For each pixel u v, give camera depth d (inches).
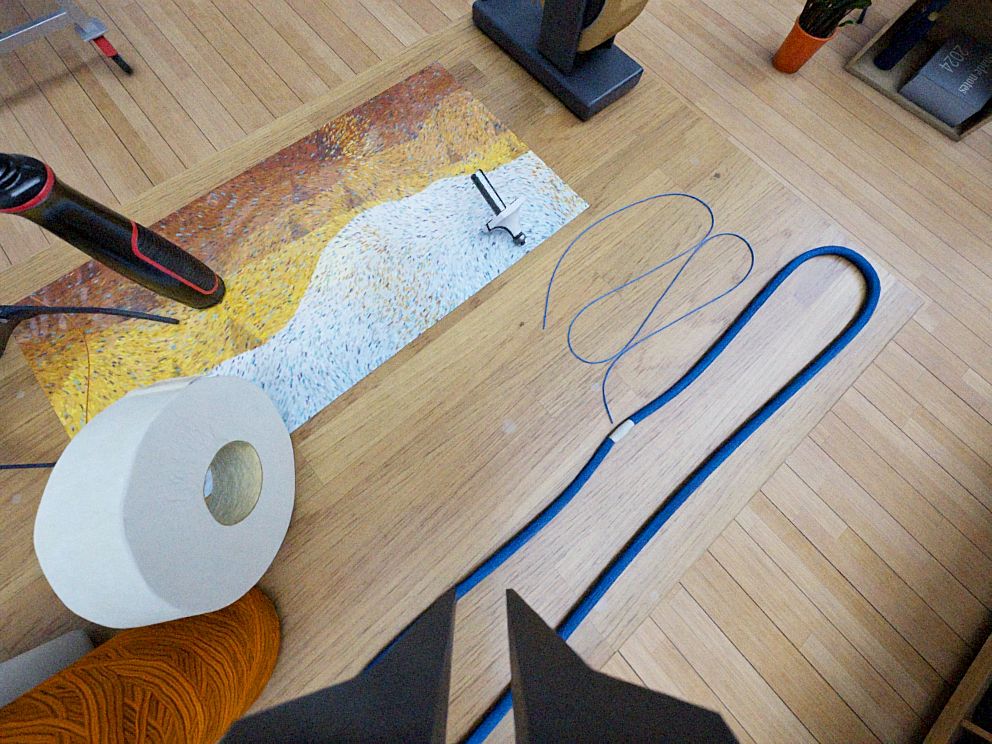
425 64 15.17
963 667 36.05
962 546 39.11
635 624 9.96
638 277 12.85
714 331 12.39
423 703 2.55
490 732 9.00
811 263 13.26
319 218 12.98
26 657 7.90
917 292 47.33
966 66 53.58
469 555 10.27
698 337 12.31
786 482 40.24
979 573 38.44
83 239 8.04
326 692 2.66
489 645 9.71
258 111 51.34
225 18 55.89
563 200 13.56
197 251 12.46
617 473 11.02
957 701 33.92
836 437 41.80
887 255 48.70
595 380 11.78
